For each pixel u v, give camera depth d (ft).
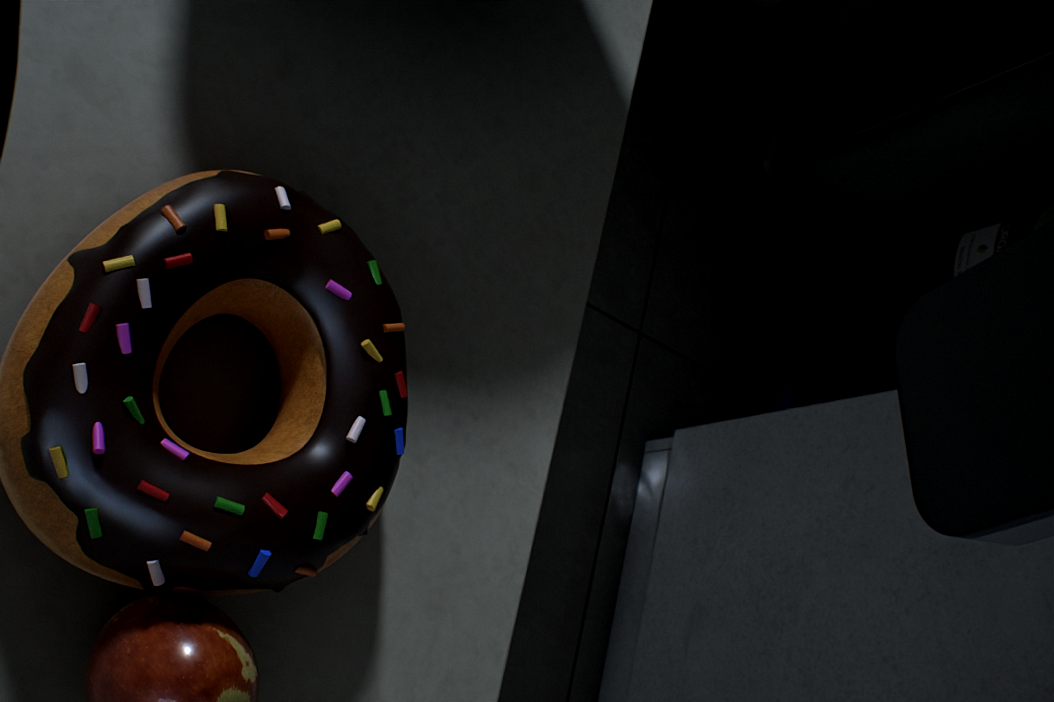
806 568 3.967
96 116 0.891
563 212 1.167
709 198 5.740
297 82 1.007
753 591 4.130
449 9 1.129
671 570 4.544
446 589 0.996
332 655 0.920
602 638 4.779
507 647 1.022
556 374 1.119
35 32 0.875
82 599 0.814
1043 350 0.277
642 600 4.723
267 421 0.927
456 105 1.111
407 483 0.994
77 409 0.723
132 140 0.905
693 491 4.630
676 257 5.510
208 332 0.911
